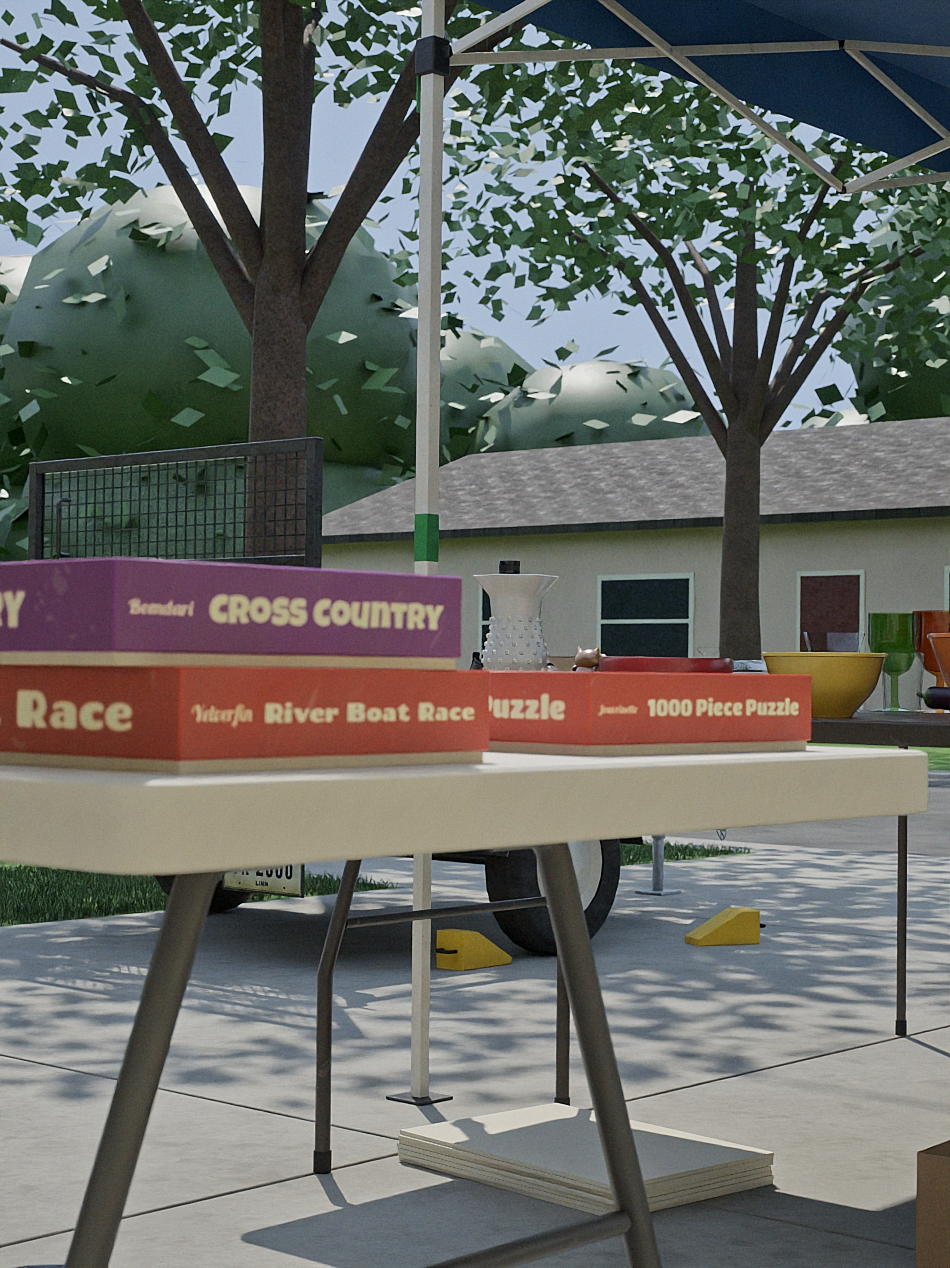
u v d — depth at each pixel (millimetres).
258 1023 4805
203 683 1102
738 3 4847
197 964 5754
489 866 5895
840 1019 4960
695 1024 4864
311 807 1095
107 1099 3937
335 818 1107
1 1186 3268
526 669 3194
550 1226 3071
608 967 5793
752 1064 4372
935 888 8081
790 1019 4951
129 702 1114
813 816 1447
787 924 6849
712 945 6284
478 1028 4773
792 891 7903
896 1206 3211
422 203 4000
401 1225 3066
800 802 1435
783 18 4984
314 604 1180
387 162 11042
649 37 4501
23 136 11331
